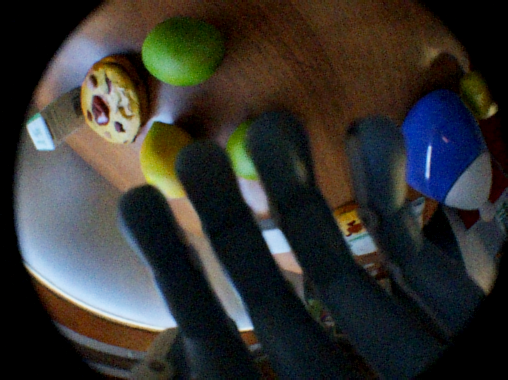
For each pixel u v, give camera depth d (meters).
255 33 0.066
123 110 0.084
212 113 0.118
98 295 0.100
